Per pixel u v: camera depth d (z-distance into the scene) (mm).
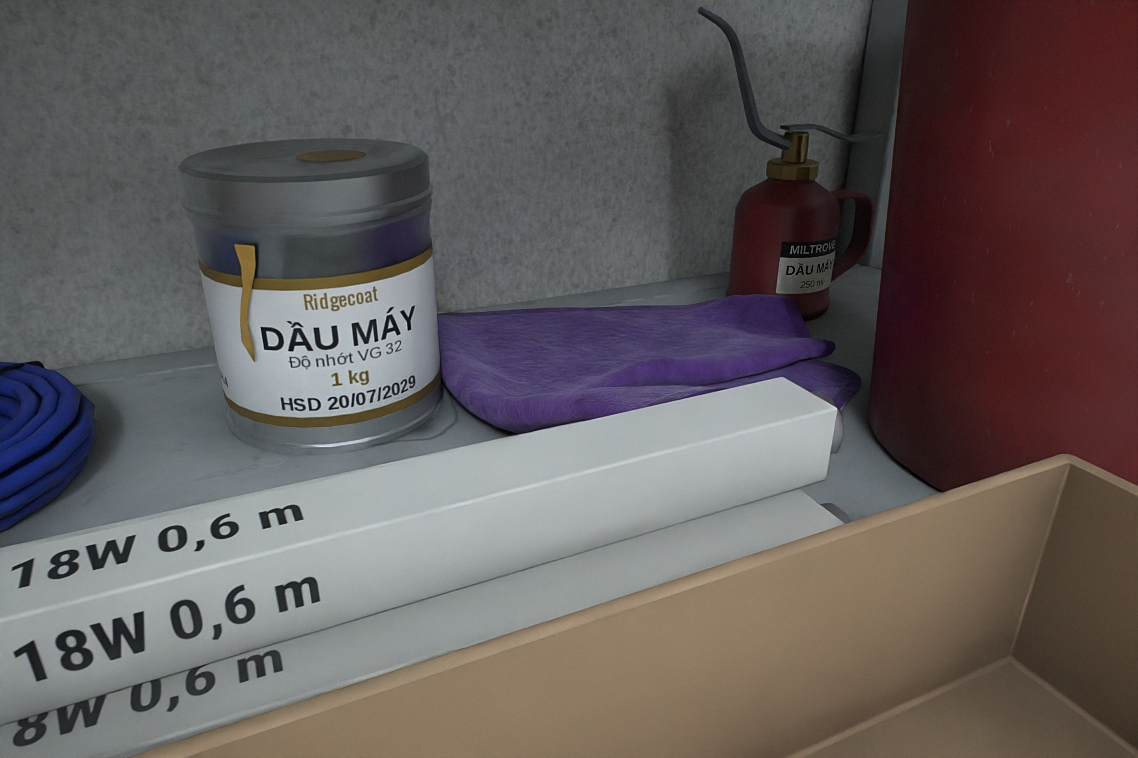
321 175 322
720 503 274
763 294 525
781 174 508
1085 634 226
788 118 608
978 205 290
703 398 288
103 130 428
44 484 322
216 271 345
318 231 328
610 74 535
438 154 508
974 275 299
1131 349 272
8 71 402
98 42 413
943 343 320
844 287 596
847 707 220
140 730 192
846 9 592
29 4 395
